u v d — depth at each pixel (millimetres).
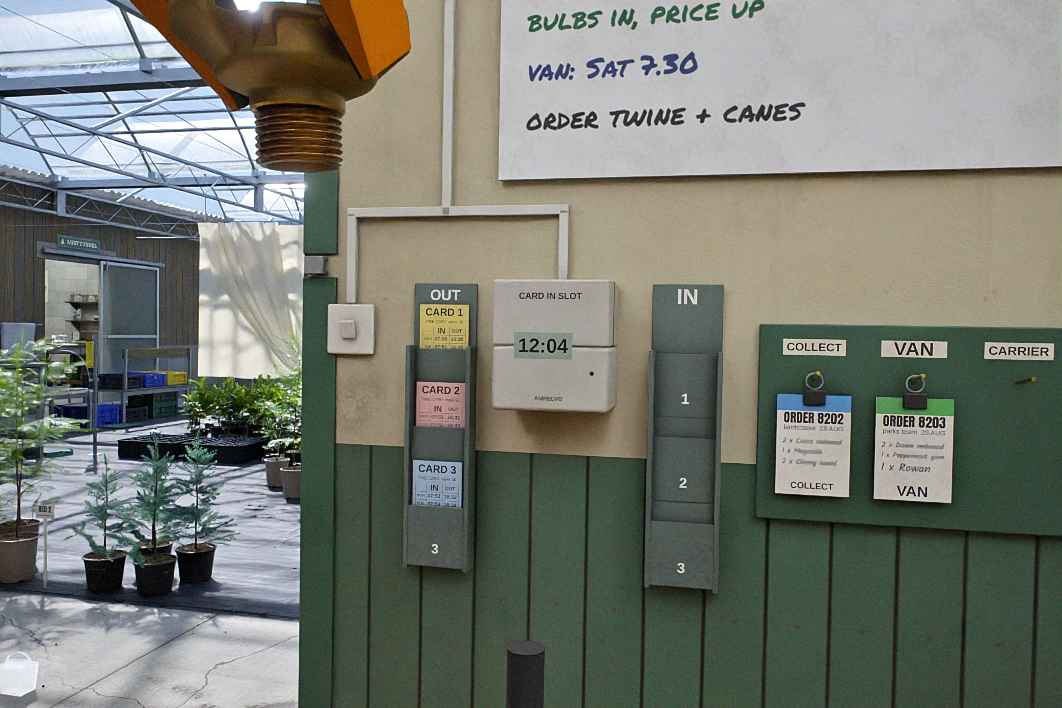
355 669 1448
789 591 1285
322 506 1447
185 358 14170
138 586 3673
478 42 1377
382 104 1416
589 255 1343
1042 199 1197
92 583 3717
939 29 1208
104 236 12232
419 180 1404
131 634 3213
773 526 1288
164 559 3733
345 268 1437
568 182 1348
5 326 10370
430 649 1417
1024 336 1187
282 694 2709
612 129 1315
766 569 1294
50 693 2686
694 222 1305
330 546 1445
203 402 8517
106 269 12206
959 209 1221
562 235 1337
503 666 1389
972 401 1203
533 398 1252
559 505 1363
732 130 1275
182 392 14110
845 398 1227
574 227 1347
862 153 1235
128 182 10920
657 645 1331
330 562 1445
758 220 1284
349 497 1444
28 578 3872
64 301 14612
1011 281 1208
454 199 1391
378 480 1432
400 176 1411
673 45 1292
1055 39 1175
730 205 1293
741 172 1273
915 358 1219
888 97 1225
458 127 1387
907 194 1236
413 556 1372
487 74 1374
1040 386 1183
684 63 1289
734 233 1292
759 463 1271
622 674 1345
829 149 1245
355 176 1429
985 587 1224
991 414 1198
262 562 4230
